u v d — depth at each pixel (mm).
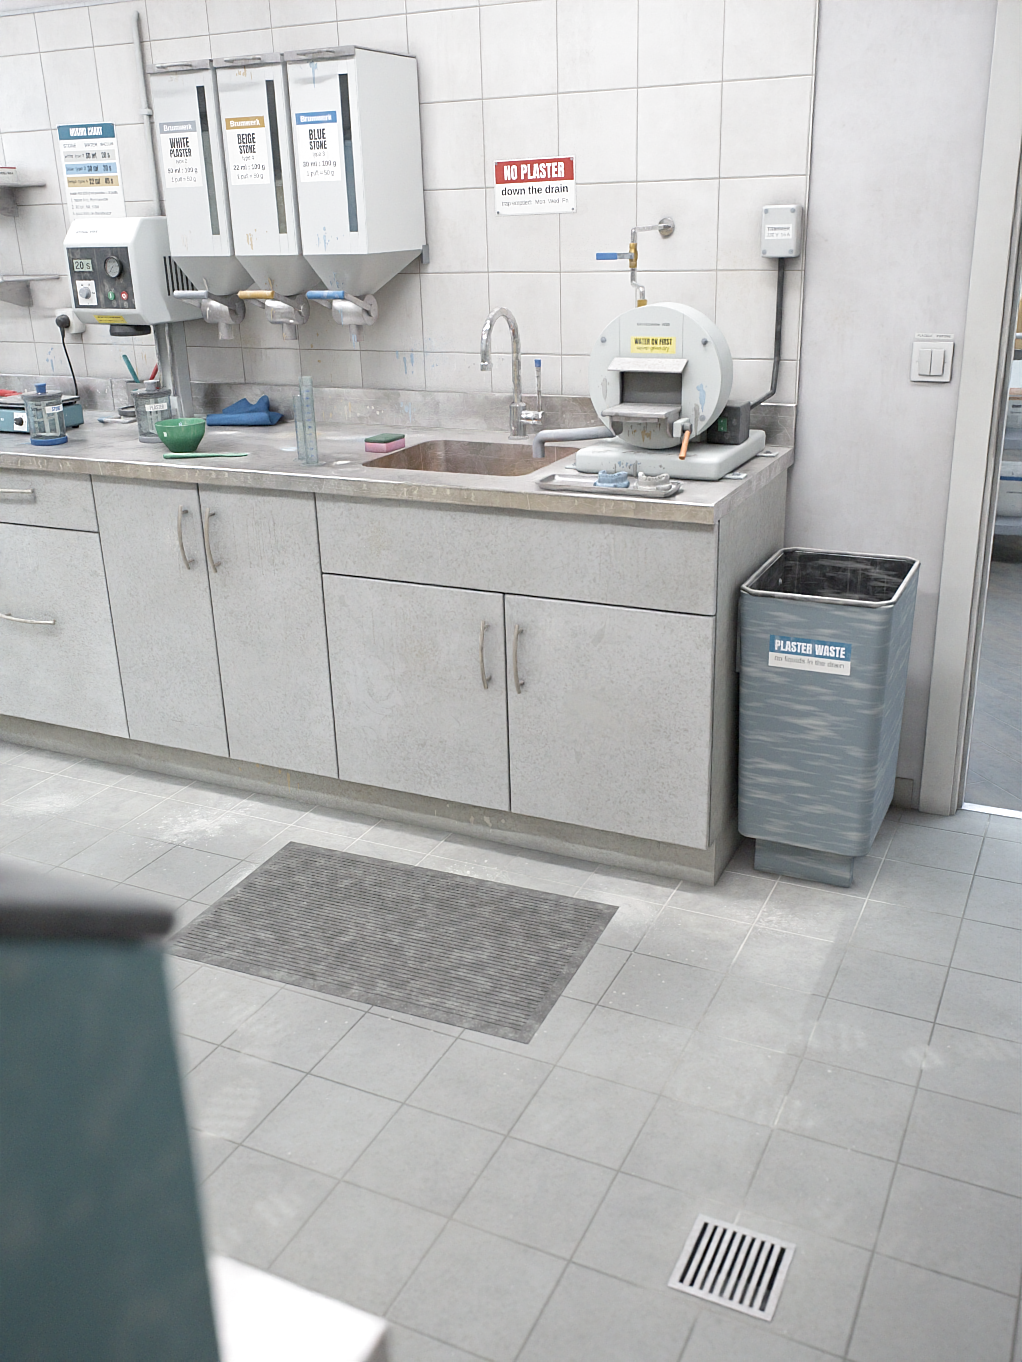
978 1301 1757
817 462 2983
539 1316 1754
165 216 3330
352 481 2797
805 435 2974
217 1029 2392
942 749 3067
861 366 2867
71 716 3499
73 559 3293
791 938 2626
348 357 3443
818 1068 2233
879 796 2766
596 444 2812
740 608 2666
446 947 2626
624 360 2667
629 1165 2022
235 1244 1893
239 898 2840
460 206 3155
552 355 3179
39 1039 470
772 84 2746
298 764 3184
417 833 3118
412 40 3068
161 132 3127
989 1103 2135
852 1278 1800
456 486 2681
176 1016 543
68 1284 503
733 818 2918
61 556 3309
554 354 3176
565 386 3191
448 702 2914
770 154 2795
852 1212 1916
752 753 2755
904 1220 1898
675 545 2535
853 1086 2185
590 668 2717
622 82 2883
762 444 2909
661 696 2663
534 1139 2085
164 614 3216
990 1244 1851
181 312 3424
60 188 3681
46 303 3848
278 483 2889
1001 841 2991
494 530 2708
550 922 2705
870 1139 2062
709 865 2820
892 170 2705
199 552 3095
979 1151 2029
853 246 2790
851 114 2704
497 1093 2195
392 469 2869
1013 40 2520
